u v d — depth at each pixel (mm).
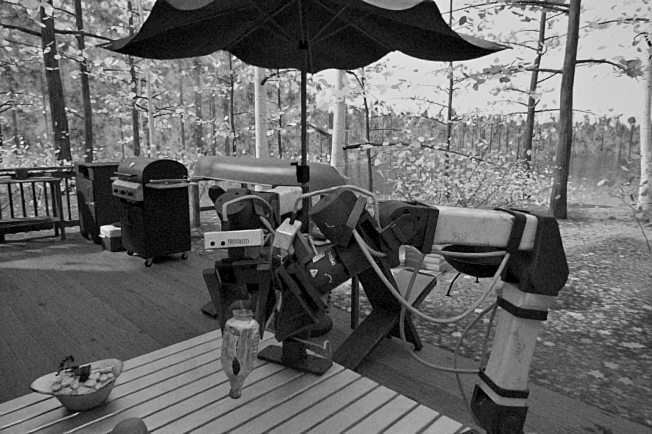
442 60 3228
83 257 5099
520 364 740
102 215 5656
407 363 2754
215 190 3344
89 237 5877
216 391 1042
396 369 2685
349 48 3519
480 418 769
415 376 2605
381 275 611
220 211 746
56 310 3554
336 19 3200
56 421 932
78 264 4822
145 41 3007
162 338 3074
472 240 683
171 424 922
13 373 2613
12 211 5936
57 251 5355
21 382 2518
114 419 938
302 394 1032
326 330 3159
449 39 2987
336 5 2961
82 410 968
